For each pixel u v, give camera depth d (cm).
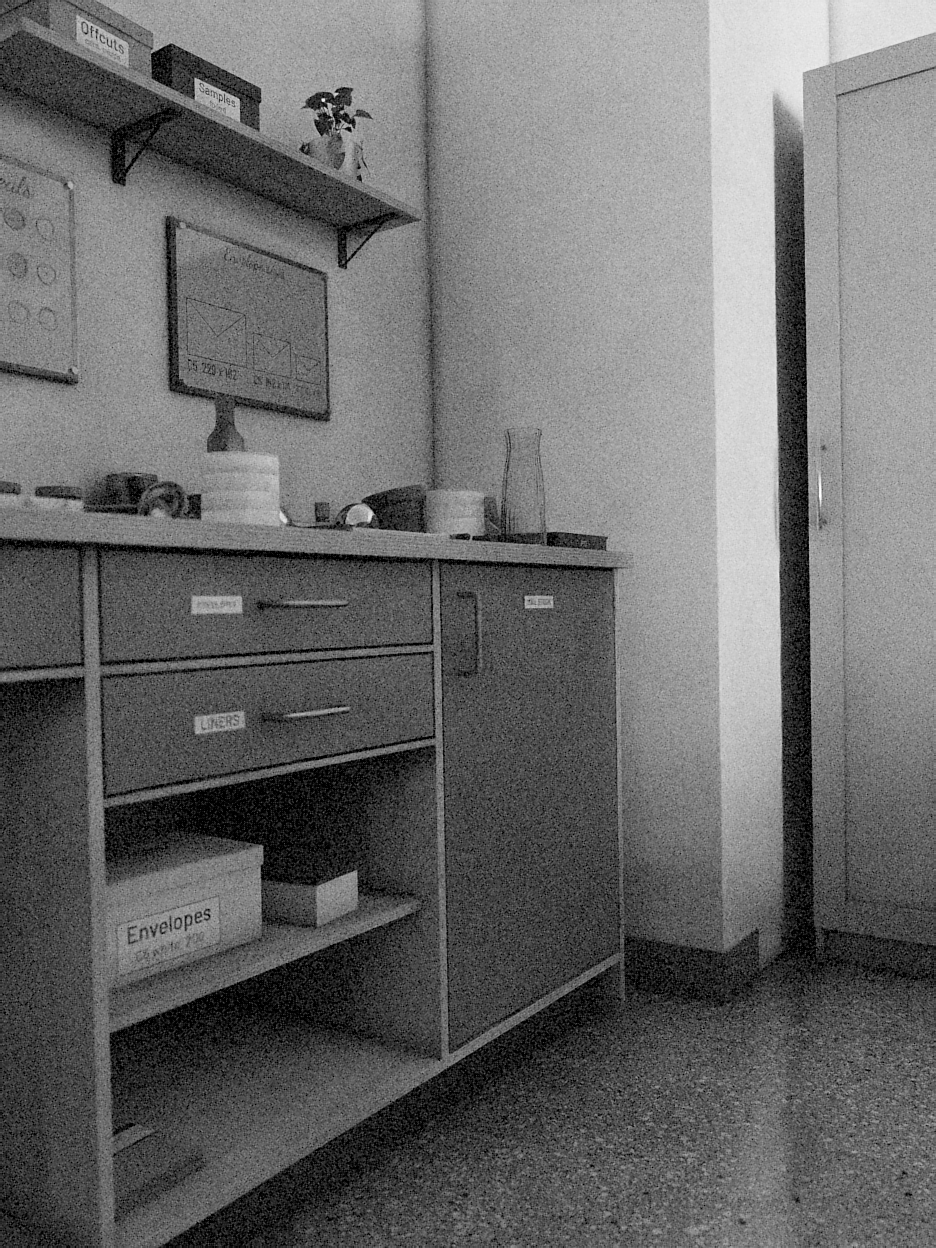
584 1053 188.0
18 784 116.1
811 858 257.7
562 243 227.5
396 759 162.6
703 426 210.3
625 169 218.6
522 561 171.8
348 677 142.1
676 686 215.1
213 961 132.3
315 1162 143.6
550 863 185.6
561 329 228.2
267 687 129.8
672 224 213.0
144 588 114.8
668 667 216.0
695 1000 212.3
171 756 117.7
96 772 109.8
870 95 221.5
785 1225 134.7
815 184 227.7
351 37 225.6
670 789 216.5
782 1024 199.3
